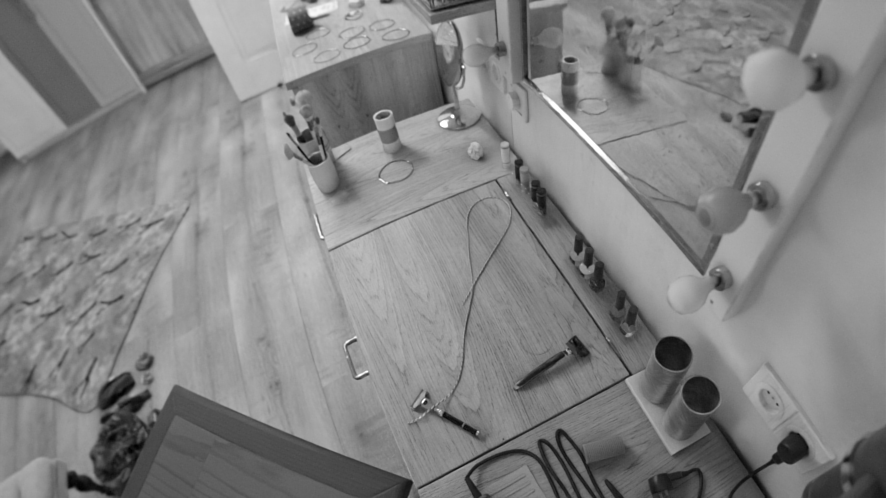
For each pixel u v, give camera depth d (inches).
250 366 60.36
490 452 27.97
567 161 32.01
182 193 75.92
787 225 16.55
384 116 36.83
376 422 58.52
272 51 84.98
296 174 78.40
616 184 27.58
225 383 58.82
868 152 12.20
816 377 19.63
